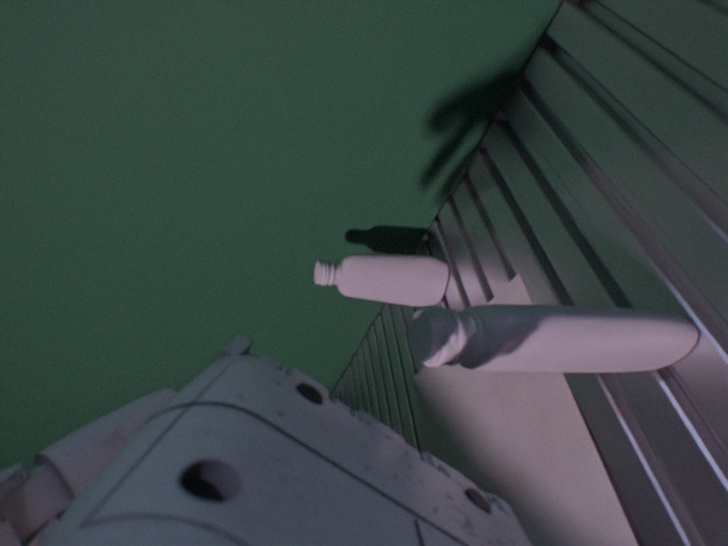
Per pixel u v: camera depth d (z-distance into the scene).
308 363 0.681
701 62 0.196
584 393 0.242
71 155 0.325
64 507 0.076
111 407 0.701
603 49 0.252
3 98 0.284
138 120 0.311
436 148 0.373
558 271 0.270
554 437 0.260
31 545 0.069
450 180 0.407
